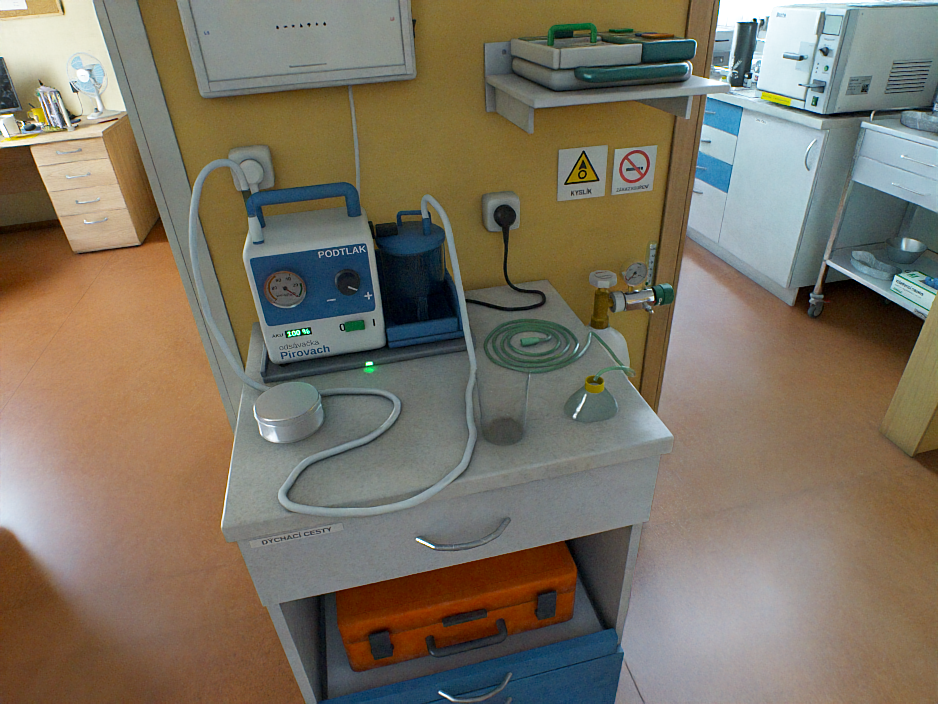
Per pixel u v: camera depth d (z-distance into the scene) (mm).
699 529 1715
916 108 2446
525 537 851
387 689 1000
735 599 1517
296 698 1354
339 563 791
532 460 762
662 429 801
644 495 864
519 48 924
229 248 1061
